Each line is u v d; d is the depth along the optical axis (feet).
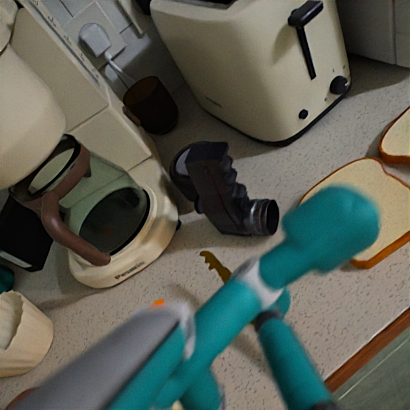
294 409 0.330
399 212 1.126
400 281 1.046
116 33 1.989
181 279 1.412
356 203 0.324
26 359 1.413
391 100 1.469
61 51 1.341
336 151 1.441
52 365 1.454
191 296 1.343
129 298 1.477
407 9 1.287
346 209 0.325
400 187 1.175
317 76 1.417
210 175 1.104
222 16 1.208
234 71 1.328
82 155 1.283
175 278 1.429
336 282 1.127
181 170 1.490
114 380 0.169
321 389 0.340
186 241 1.521
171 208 1.539
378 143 1.371
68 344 1.481
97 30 1.866
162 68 2.253
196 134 1.965
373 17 1.432
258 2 1.167
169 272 1.462
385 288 1.053
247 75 1.312
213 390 0.366
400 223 1.104
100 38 1.892
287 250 0.345
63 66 1.377
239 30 1.193
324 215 0.332
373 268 1.102
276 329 0.426
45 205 1.161
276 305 0.494
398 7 1.310
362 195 0.339
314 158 1.471
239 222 1.284
